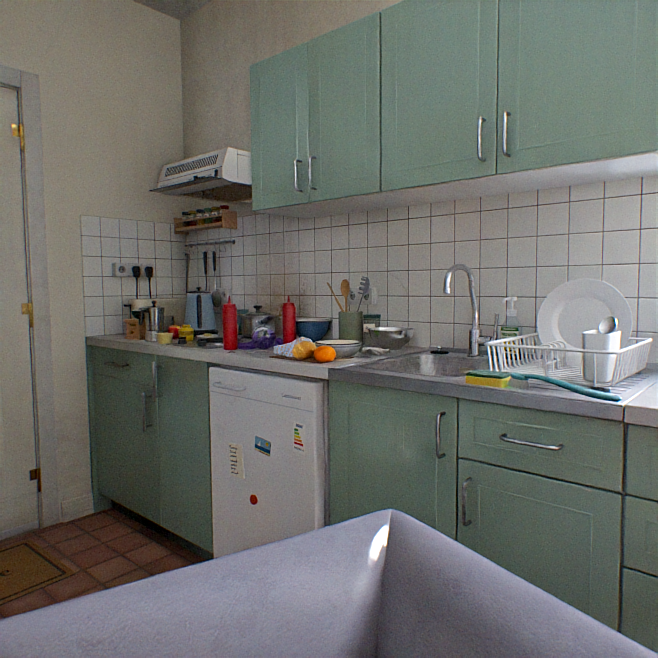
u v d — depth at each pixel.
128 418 2.465
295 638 0.763
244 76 2.663
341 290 2.250
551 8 1.378
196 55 2.910
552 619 0.677
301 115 1.977
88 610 0.707
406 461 1.458
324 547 0.880
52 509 2.568
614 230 1.603
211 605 0.753
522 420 1.237
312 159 1.954
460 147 1.567
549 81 1.392
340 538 0.905
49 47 2.486
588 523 1.155
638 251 1.565
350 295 2.257
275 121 2.069
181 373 2.155
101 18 2.662
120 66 2.745
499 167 1.494
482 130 1.520
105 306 2.729
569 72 1.359
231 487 1.953
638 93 1.262
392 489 1.495
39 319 2.489
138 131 2.833
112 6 2.701
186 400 2.143
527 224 1.773
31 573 2.137
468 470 1.336
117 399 2.524
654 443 1.063
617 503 1.114
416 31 1.640
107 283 2.732
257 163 2.151
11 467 2.440
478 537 1.328
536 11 1.403
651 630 1.086
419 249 2.051
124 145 2.778
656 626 1.081
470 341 1.846
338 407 1.609
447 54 1.577
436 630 0.743
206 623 0.735
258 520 1.862
